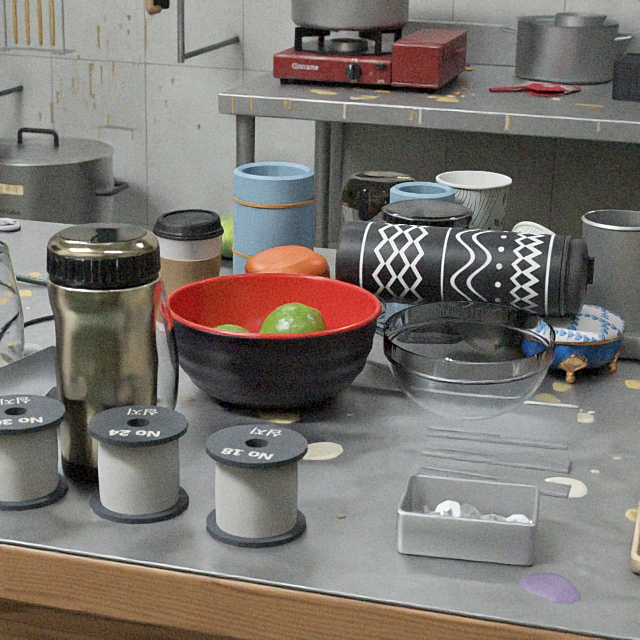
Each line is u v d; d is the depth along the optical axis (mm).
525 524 938
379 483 1068
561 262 1239
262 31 3472
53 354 1248
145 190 3673
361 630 910
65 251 1007
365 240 1281
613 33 3049
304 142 3521
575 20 3049
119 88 3615
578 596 907
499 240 1261
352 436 1153
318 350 1151
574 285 1238
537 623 878
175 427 1002
